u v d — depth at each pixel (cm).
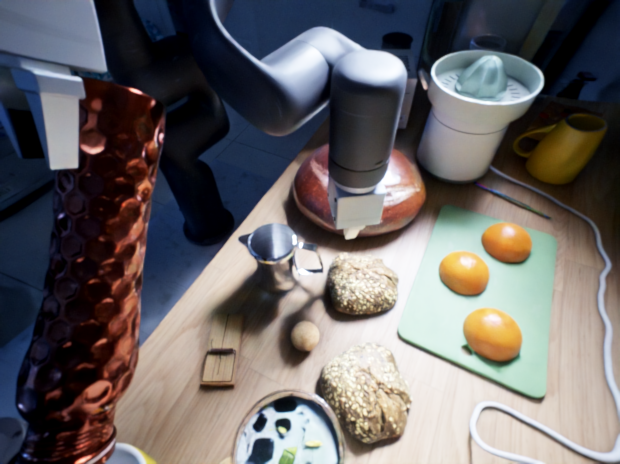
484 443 44.4
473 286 54.7
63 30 22.5
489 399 47.3
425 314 53.8
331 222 60.4
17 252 168.4
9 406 67.0
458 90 62.1
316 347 51.6
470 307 54.4
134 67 58.0
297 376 49.2
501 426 45.5
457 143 64.5
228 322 53.4
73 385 26.0
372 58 35.4
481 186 70.9
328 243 63.3
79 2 22.8
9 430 64.0
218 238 87.7
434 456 43.5
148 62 58.8
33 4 21.5
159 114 28.4
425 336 51.7
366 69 34.2
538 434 45.1
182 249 87.0
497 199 69.3
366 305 53.0
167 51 61.8
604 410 47.1
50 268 26.6
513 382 47.8
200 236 87.3
